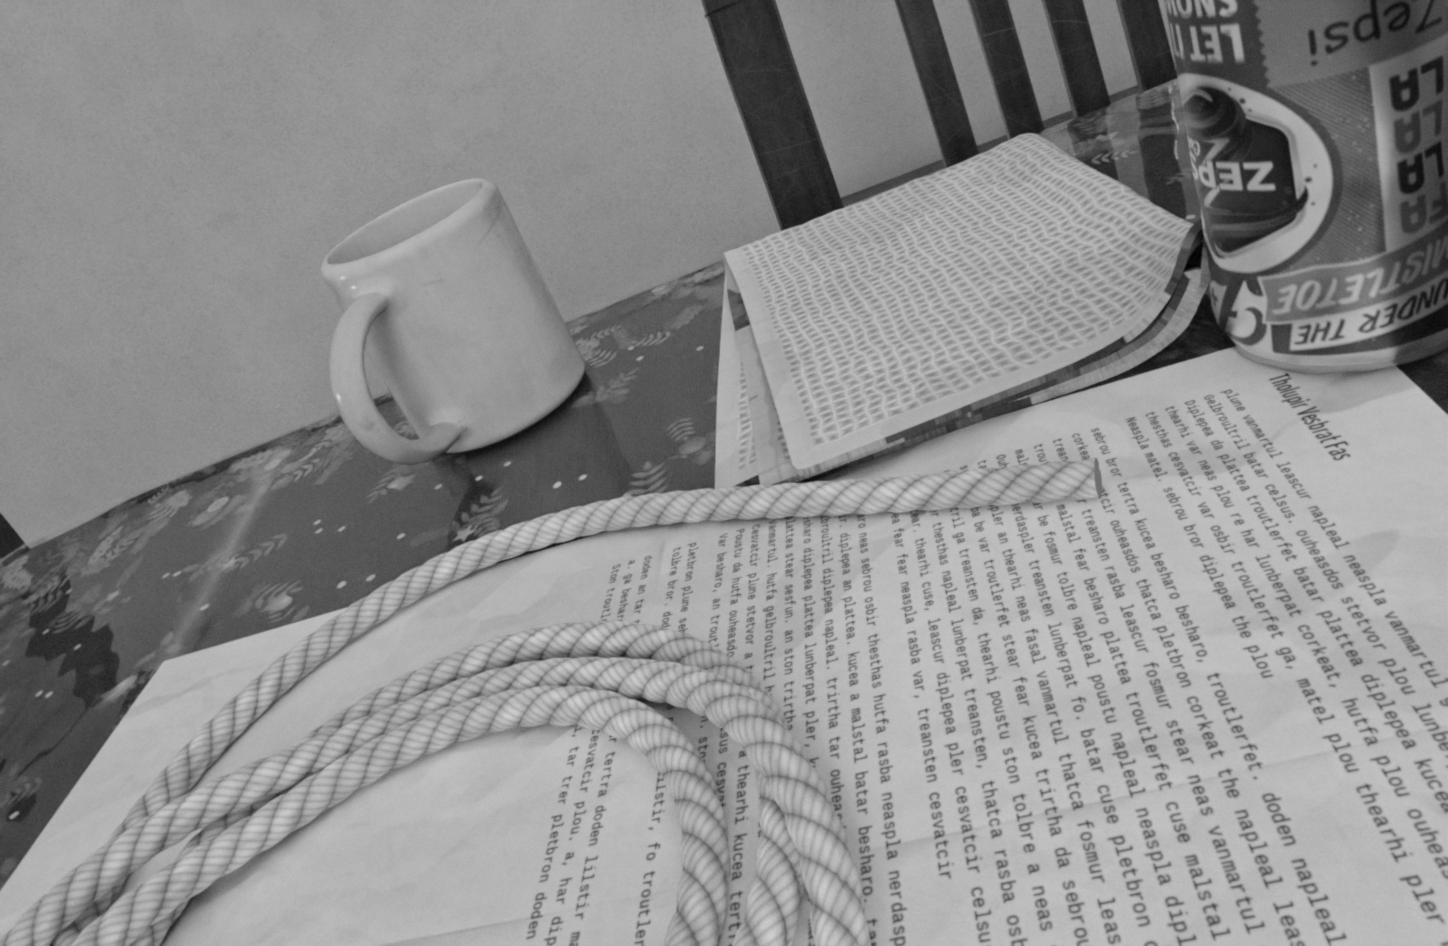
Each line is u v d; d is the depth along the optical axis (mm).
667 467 384
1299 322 274
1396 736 189
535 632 306
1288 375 289
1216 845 186
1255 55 244
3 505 1510
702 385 430
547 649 302
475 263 423
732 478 349
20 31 1211
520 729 289
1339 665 207
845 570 293
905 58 1273
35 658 456
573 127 1296
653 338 493
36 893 309
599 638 294
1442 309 261
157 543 513
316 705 338
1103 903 185
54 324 1384
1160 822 194
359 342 396
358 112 1275
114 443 1472
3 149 1274
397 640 352
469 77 1262
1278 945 168
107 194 1307
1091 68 566
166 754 348
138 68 1238
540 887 238
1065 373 317
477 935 234
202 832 286
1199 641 225
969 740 227
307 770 292
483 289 427
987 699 235
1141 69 564
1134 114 501
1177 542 253
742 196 1346
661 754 245
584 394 469
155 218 1325
